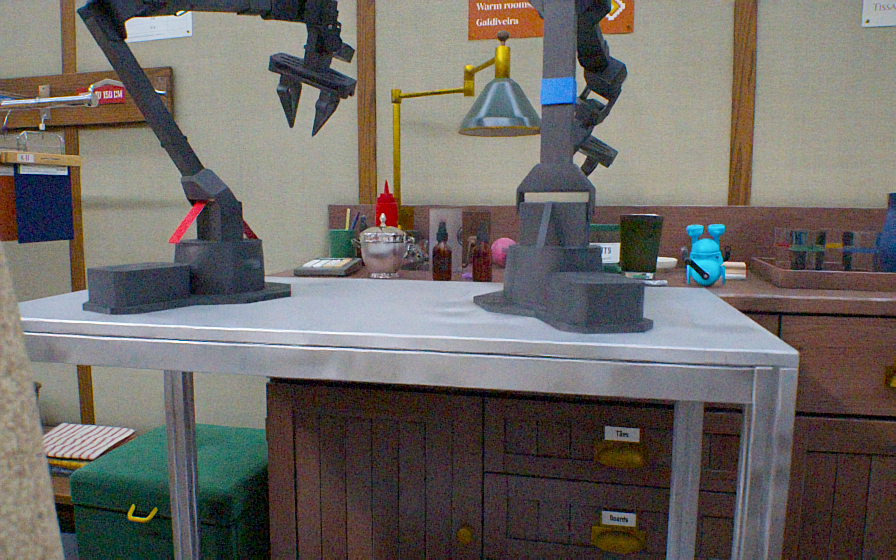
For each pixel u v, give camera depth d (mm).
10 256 2065
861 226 1501
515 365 692
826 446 1167
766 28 1529
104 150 1946
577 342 676
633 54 1601
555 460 1278
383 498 1372
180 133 928
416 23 1706
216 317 815
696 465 1098
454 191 1733
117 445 1776
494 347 692
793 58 1524
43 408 2103
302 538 1424
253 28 1803
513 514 1315
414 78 1723
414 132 1739
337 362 730
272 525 1430
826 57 1508
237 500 1403
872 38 1482
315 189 1816
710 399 658
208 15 1827
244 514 1449
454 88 1575
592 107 1189
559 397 1295
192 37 1845
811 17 1505
